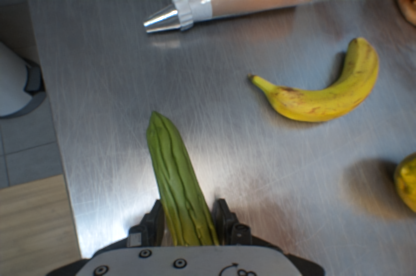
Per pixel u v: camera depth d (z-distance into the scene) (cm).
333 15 25.9
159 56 21.9
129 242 11.4
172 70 21.7
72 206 17.9
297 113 19.9
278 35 24.2
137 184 18.9
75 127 19.3
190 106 21.1
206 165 19.9
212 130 20.8
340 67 24.2
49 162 102.3
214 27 23.5
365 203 20.9
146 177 19.1
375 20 26.5
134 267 8.4
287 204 20.0
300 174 20.8
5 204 25.5
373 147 22.4
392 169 22.1
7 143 102.0
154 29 21.3
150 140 16.9
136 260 8.9
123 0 22.9
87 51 21.1
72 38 21.2
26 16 117.7
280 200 20.0
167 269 8.2
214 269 8.3
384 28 26.3
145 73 21.3
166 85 21.3
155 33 22.5
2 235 24.7
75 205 17.9
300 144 21.5
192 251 9.6
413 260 20.2
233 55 23.0
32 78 102.4
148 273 8.0
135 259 9.0
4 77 88.8
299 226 19.7
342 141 22.2
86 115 19.7
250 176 20.2
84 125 19.5
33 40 115.1
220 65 22.5
